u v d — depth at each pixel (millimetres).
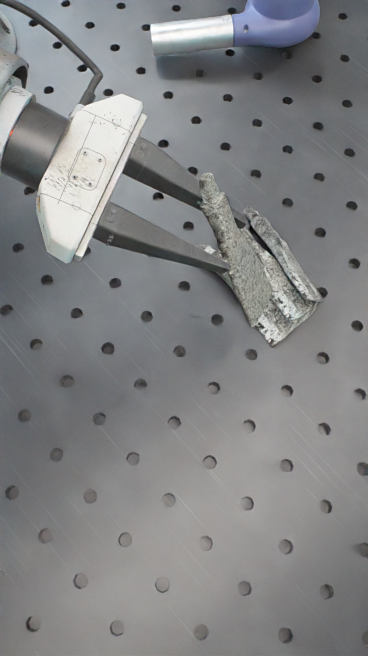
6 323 600
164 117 696
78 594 511
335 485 547
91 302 610
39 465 550
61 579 515
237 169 671
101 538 528
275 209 653
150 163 426
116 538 528
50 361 586
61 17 751
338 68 728
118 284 631
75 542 526
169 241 420
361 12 763
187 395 576
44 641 497
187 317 605
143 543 527
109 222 406
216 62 728
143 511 536
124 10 757
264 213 651
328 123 697
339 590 515
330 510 542
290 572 520
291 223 647
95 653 494
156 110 700
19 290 613
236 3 765
